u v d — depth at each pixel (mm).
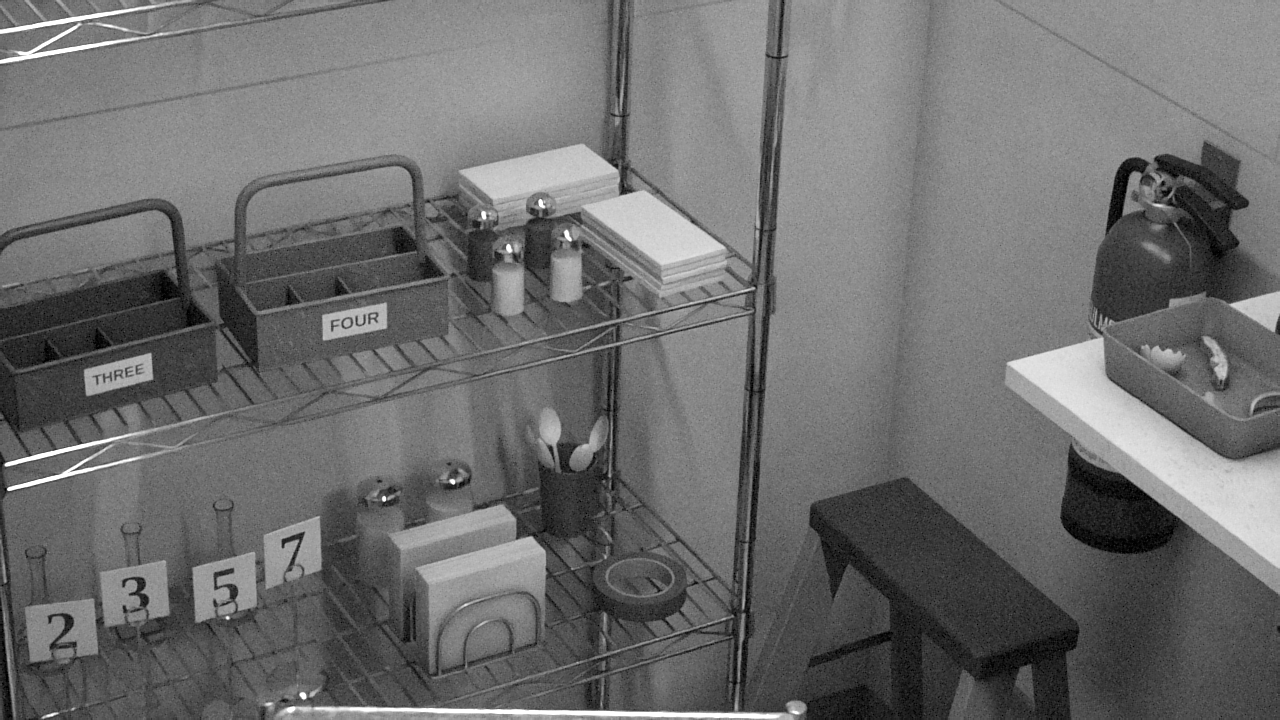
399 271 2740
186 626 3012
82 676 3109
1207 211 2771
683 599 3070
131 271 2860
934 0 3267
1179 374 2514
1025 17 3105
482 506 3293
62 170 2791
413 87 2960
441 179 3036
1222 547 2294
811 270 3384
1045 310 3199
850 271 3419
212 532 3106
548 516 3181
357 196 2990
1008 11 3133
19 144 2753
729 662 3107
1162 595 3112
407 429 3179
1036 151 3144
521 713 2633
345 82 2913
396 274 2740
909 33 3283
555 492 3153
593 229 2904
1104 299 2856
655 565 3110
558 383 3263
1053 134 3106
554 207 2828
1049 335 3203
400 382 3141
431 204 3001
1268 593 2934
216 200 2901
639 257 2830
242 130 2877
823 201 3340
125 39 2340
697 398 3389
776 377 3440
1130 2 2924
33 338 2563
